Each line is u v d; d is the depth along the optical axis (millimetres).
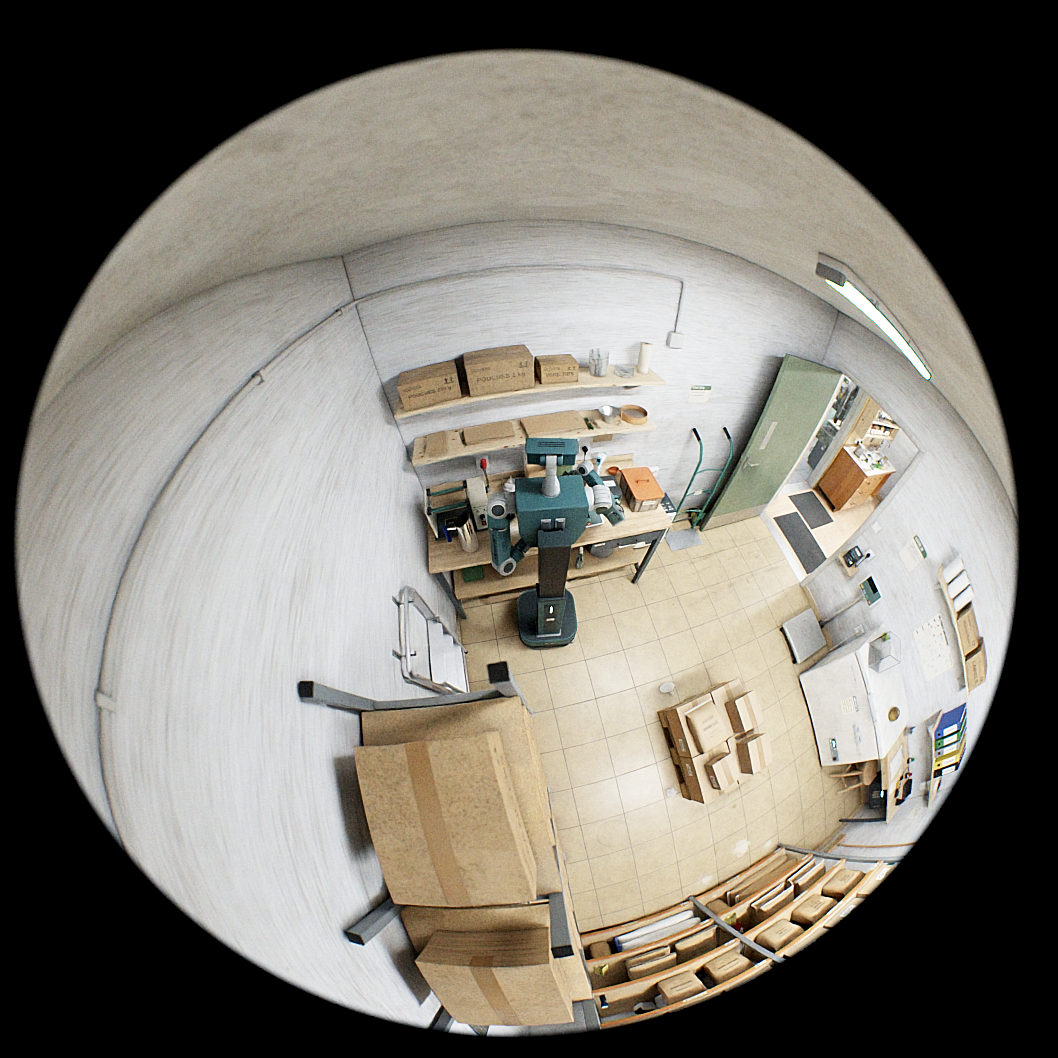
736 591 2474
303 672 535
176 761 142
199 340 259
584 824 1526
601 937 748
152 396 187
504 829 393
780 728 1655
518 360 1293
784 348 1424
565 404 1790
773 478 2367
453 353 1397
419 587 1638
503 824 399
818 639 1927
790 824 1044
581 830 1498
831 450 2633
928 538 754
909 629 920
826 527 2775
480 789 444
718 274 1042
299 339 604
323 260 663
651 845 1329
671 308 1272
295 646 535
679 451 2277
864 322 623
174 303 151
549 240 946
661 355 1544
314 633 622
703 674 2090
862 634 1497
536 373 1539
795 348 1405
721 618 2346
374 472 1241
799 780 1293
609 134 74
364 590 963
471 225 839
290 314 555
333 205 184
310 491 716
